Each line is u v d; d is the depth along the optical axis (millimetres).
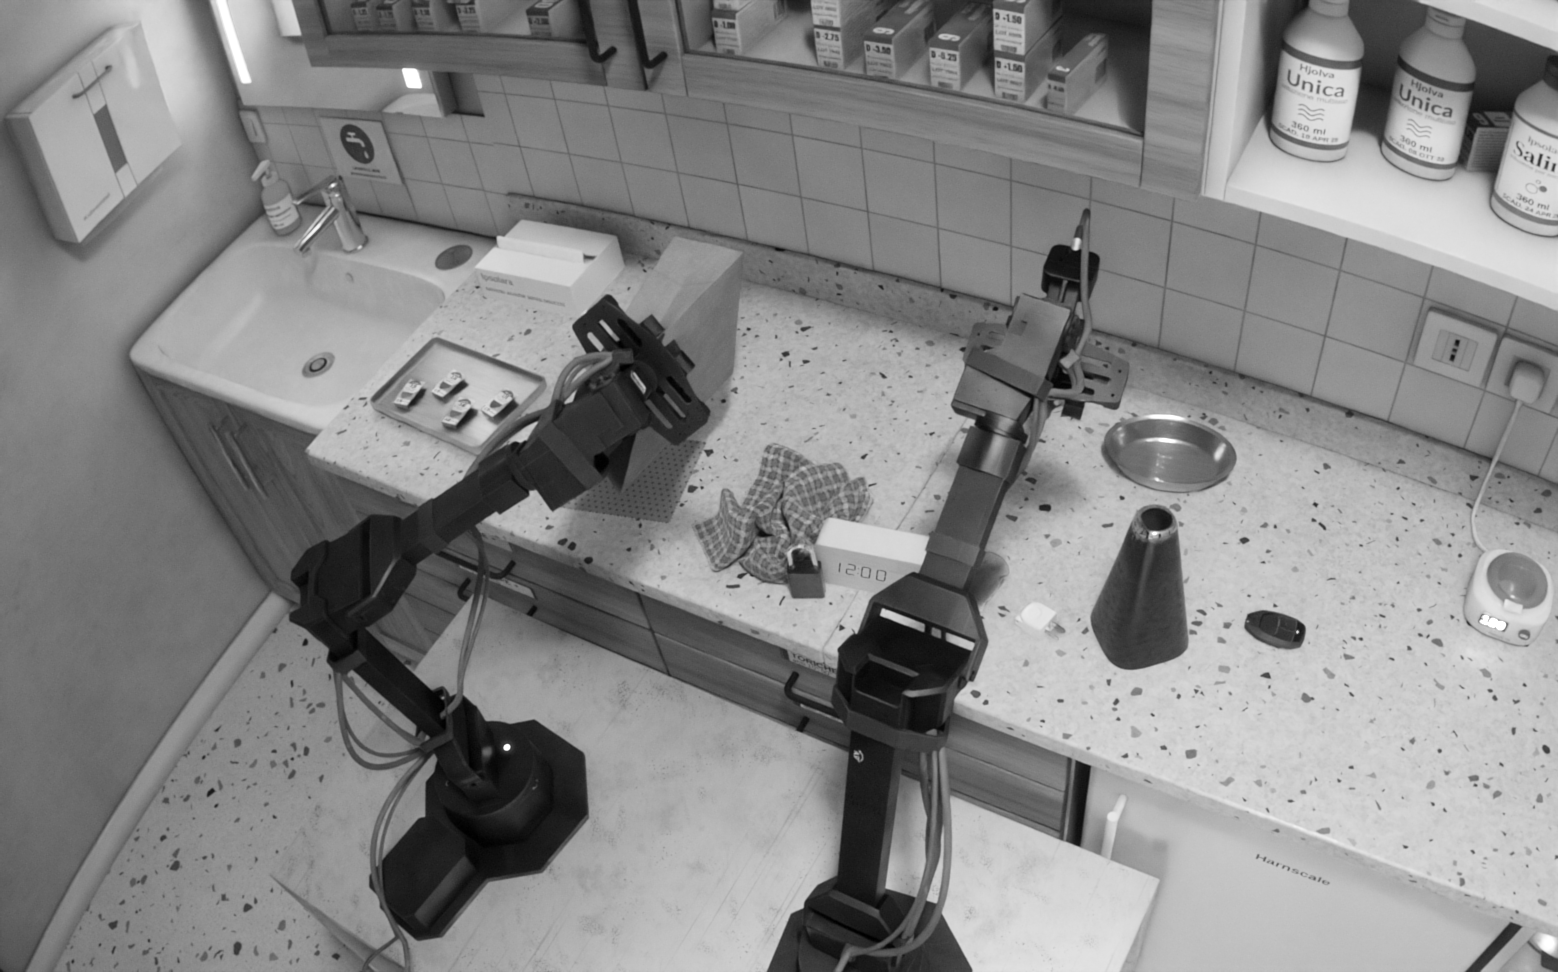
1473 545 1412
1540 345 1235
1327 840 1213
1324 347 1394
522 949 1312
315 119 1855
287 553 2272
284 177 2035
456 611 1863
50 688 1960
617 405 988
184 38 1685
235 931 2145
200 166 1890
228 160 1952
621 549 1472
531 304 1744
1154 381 1554
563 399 1030
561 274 1695
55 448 1808
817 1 1065
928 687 970
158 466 2089
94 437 1898
